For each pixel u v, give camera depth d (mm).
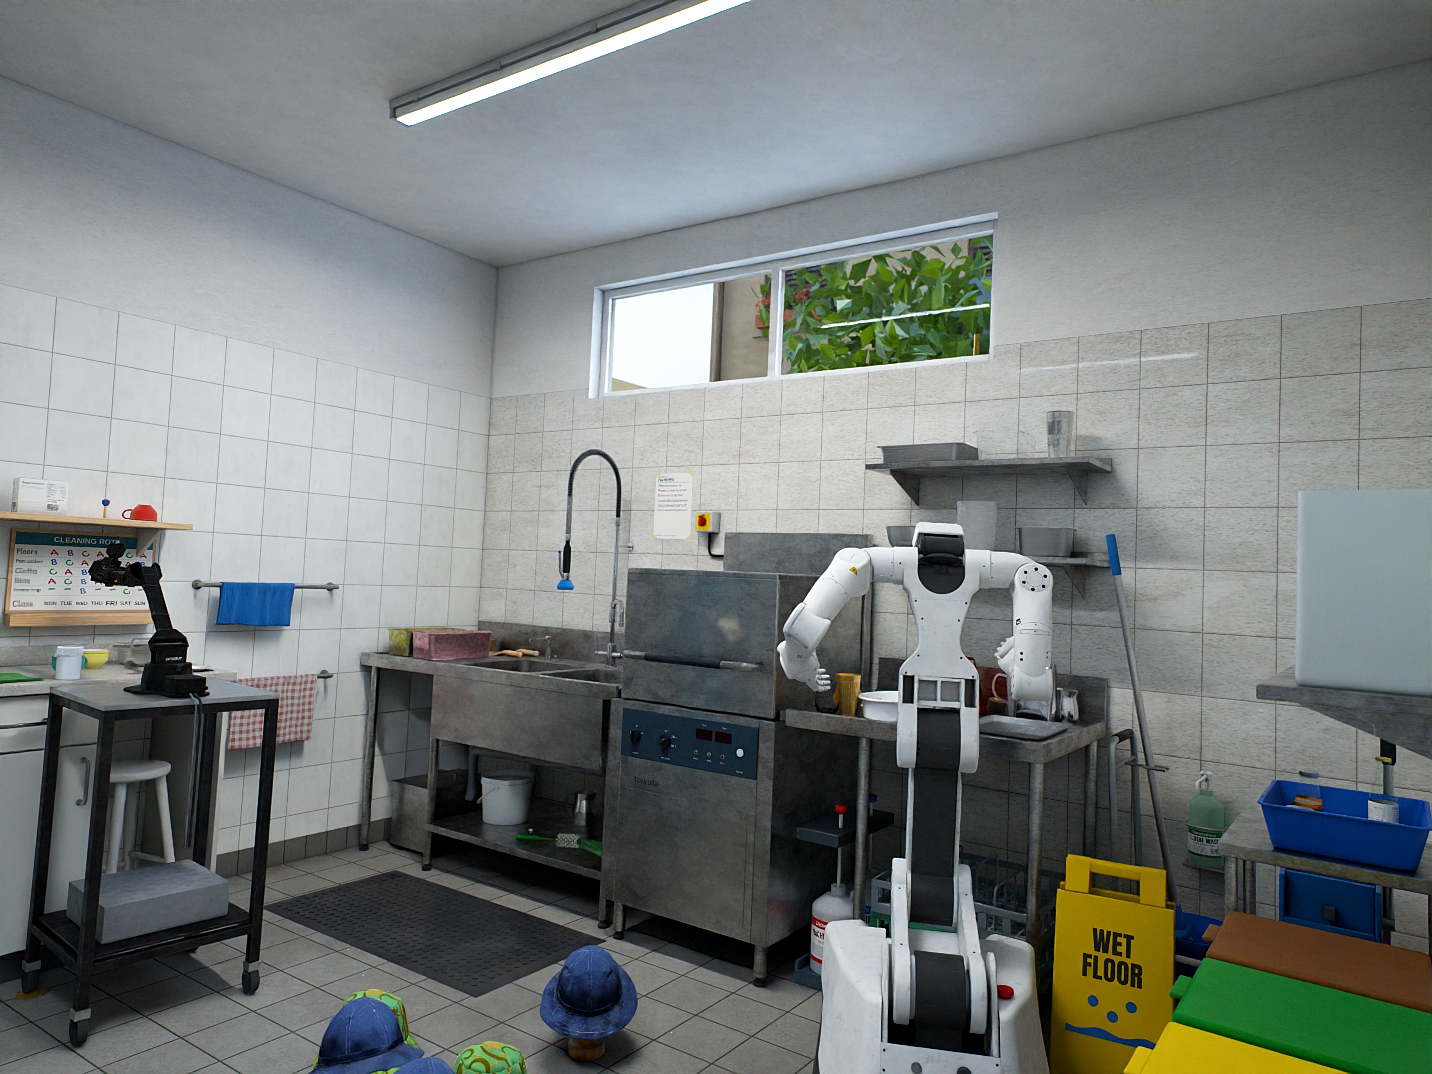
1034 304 3453
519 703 3832
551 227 4483
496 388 5064
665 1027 2803
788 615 3211
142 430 3683
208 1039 2644
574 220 4380
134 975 3025
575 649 4593
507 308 5056
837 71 3013
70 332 3488
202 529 3866
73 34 3032
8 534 3339
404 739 4656
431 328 4770
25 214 3379
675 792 3305
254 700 2928
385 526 4559
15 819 2917
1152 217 3246
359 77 3191
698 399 4292
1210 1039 1509
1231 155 3123
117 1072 2468
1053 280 3420
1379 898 2484
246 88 3309
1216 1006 1631
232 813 3976
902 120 3310
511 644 4845
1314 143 2994
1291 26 2703
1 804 2888
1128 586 3208
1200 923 2896
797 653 2474
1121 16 2678
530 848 3827
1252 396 3039
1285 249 3017
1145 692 3157
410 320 4668
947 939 2450
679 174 3828
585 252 4756
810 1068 2609
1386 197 2880
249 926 2913
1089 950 2506
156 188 3724
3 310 3326
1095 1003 2465
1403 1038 1555
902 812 3610
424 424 4738
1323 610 1284
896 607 3678
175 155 3781
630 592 3513
